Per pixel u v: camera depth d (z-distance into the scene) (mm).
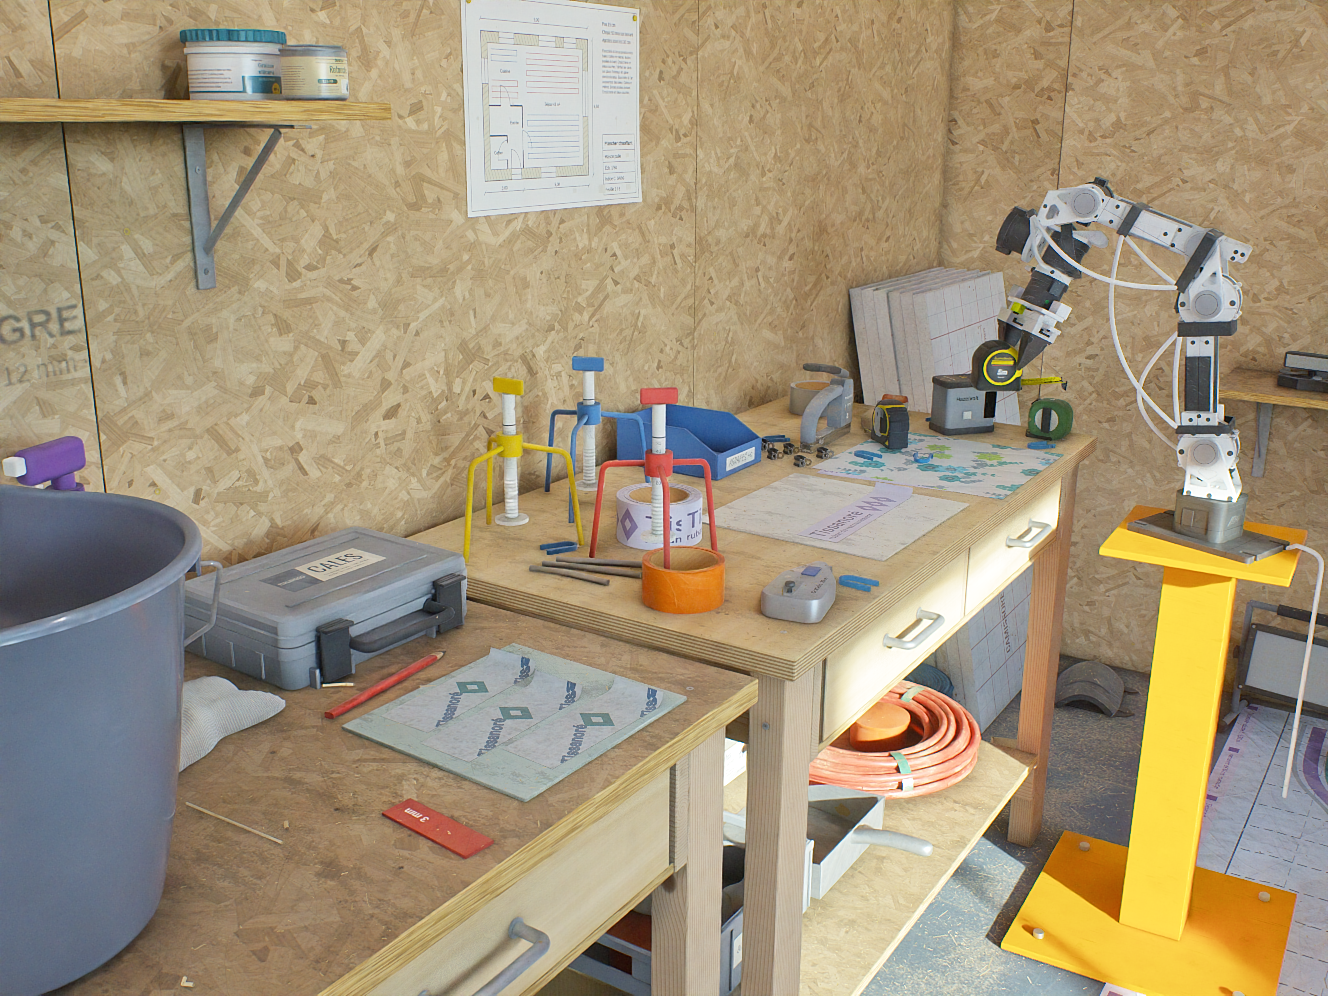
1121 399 3084
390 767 1116
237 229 1440
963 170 3166
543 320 1934
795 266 2595
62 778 760
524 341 1903
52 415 1287
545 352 1950
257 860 975
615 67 1981
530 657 1334
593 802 1070
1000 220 3144
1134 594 3178
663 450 1553
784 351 2614
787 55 2430
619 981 1676
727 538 1723
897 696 2496
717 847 1331
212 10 1367
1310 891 2309
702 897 1321
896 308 2774
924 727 2384
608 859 1150
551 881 1077
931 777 2228
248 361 1483
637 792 1175
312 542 1466
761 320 2511
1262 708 3031
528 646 1371
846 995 1734
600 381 2085
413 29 1616
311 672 1264
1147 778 2109
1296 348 2845
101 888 811
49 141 1238
